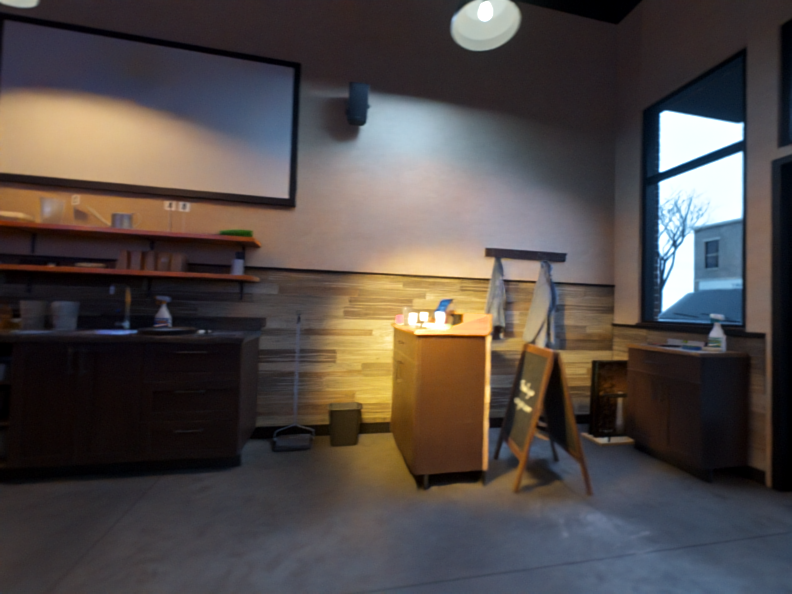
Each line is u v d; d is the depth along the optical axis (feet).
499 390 11.093
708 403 7.830
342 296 10.126
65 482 6.995
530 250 11.406
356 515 6.195
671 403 8.472
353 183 10.298
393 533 5.734
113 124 8.905
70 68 8.734
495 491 7.163
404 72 10.702
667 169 10.437
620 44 12.215
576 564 5.157
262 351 9.632
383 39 10.585
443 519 6.157
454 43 11.069
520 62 11.548
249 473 7.597
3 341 6.890
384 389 10.321
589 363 11.810
